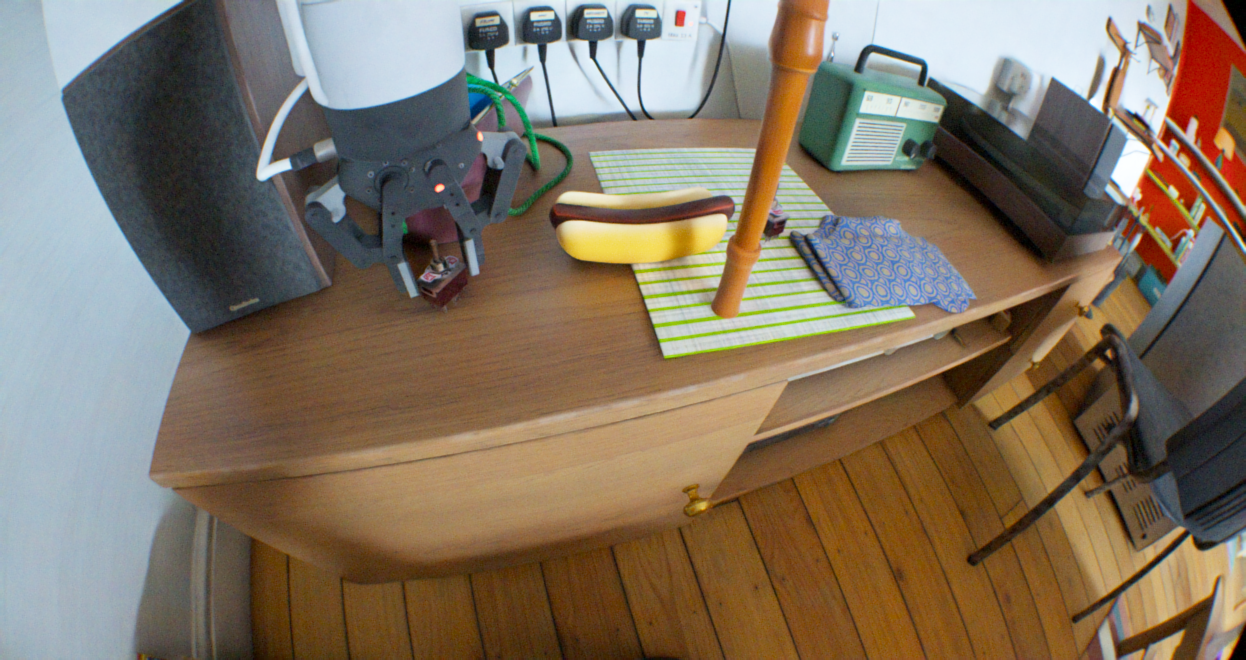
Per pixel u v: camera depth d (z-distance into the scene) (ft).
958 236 1.377
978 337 1.871
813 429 2.253
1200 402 0.958
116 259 1.366
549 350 0.971
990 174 1.475
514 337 0.993
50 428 0.772
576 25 1.442
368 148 0.565
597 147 1.614
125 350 1.422
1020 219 1.368
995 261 1.294
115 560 0.961
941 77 2.020
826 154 1.540
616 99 1.902
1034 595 1.758
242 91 0.619
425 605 2.077
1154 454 0.875
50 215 0.801
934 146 1.516
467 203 0.806
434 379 0.913
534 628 2.040
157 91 0.478
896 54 1.259
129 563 1.053
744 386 0.966
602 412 0.884
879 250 1.193
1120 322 3.797
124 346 1.416
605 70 1.773
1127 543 1.664
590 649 1.972
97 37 0.637
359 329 1.001
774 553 2.310
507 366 0.940
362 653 1.829
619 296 1.082
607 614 2.106
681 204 1.107
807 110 1.552
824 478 2.617
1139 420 1.006
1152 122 2.492
